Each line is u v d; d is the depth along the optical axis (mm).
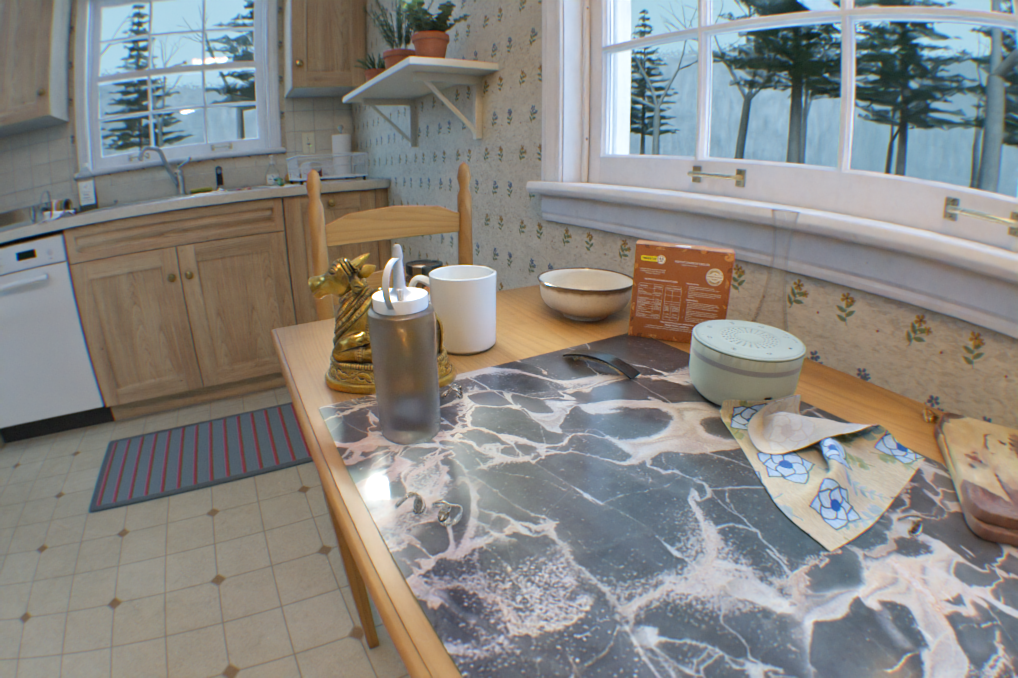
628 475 362
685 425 430
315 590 1068
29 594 840
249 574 1092
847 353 573
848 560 253
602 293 668
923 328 473
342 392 500
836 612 217
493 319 604
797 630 212
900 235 450
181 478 1436
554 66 968
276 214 1858
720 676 194
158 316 1711
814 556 262
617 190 850
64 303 1471
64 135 1676
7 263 1292
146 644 825
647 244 610
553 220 1087
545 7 939
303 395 491
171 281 1679
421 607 245
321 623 975
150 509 1278
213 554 1141
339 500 336
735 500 325
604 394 493
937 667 161
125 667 749
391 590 258
